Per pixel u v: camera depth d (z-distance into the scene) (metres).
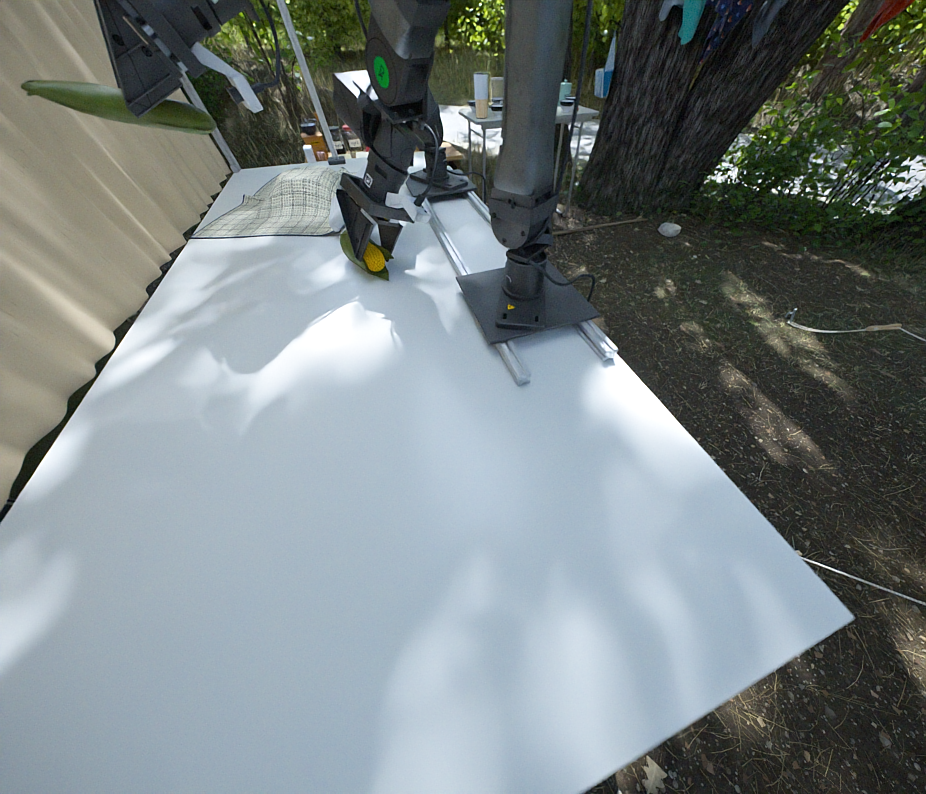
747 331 1.516
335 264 0.572
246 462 0.309
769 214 2.187
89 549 0.258
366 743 0.186
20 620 0.227
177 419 0.344
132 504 0.282
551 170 0.328
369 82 0.372
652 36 1.743
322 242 0.632
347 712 0.195
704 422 1.167
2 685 0.204
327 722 0.192
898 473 1.028
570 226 2.349
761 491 0.992
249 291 0.514
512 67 0.256
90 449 0.320
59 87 0.298
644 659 0.210
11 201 0.356
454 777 0.178
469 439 0.324
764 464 1.047
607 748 0.184
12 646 0.217
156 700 0.199
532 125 0.278
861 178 2.094
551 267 0.508
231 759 0.183
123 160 0.557
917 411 1.192
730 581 0.239
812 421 1.166
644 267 1.932
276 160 2.342
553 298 0.449
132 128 0.588
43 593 0.238
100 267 0.440
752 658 0.210
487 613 0.227
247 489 0.291
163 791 0.175
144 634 0.221
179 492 0.289
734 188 2.395
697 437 1.125
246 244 0.629
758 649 0.213
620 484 0.291
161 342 0.431
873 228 2.068
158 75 0.333
